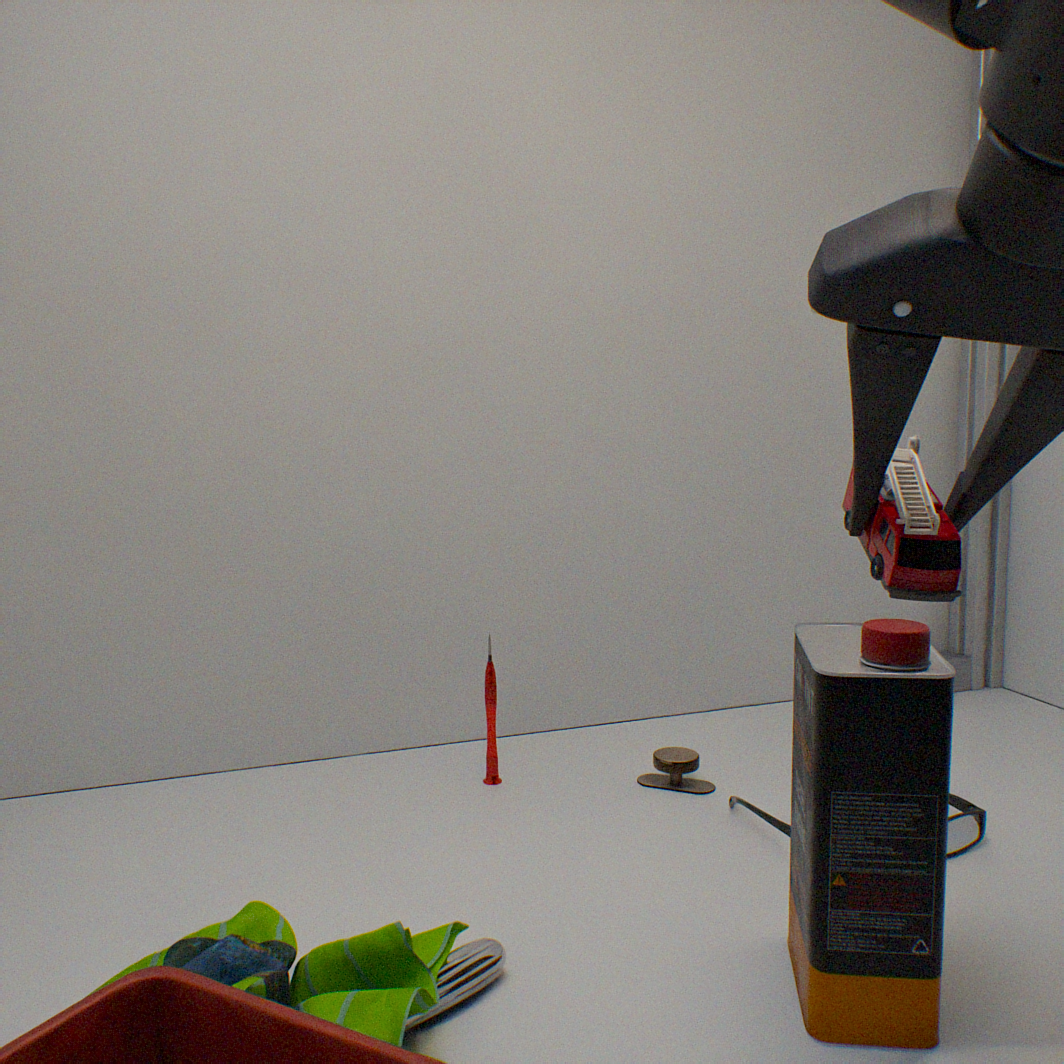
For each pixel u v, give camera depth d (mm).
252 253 871
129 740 888
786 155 1015
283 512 905
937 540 414
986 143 312
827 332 1054
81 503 853
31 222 816
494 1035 540
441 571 957
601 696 1025
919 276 335
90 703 875
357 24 874
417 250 914
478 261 932
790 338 1041
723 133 991
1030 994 569
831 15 1011
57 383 836
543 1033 541
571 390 975
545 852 750
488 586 973
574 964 605
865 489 426
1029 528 1083
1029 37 279
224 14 841
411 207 907
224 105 850
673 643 1043
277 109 863
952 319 344
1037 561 1075
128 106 827
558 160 943
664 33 960
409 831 789
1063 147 286
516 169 932
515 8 914
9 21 794
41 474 841
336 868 730
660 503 1019
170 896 693
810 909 528
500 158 927
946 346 1101
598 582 1008
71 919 665
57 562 853
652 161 972
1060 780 869
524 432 966
